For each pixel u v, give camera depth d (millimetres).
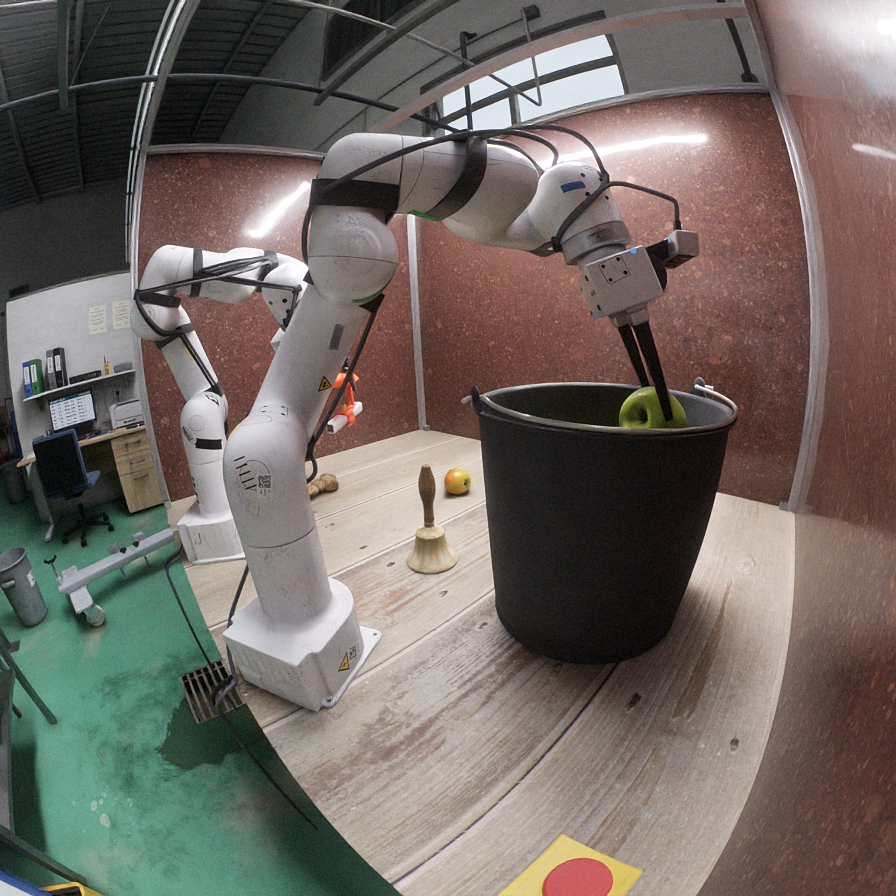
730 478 729
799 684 211
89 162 3885
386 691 360
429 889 150
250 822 646
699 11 233
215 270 502
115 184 5272
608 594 335
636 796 211
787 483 630
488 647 421
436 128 2032
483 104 1726
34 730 554
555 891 107
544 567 357
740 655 332
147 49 1916
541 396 543
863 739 64
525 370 1067
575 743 280
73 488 2004
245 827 623
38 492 2278
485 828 206
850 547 208
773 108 386
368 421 1267
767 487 667
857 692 98
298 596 346
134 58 1939
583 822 198
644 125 622
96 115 2665
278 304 578
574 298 905
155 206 656
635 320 322
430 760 277
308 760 267
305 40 2684
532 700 339
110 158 4220
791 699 212
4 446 4576
